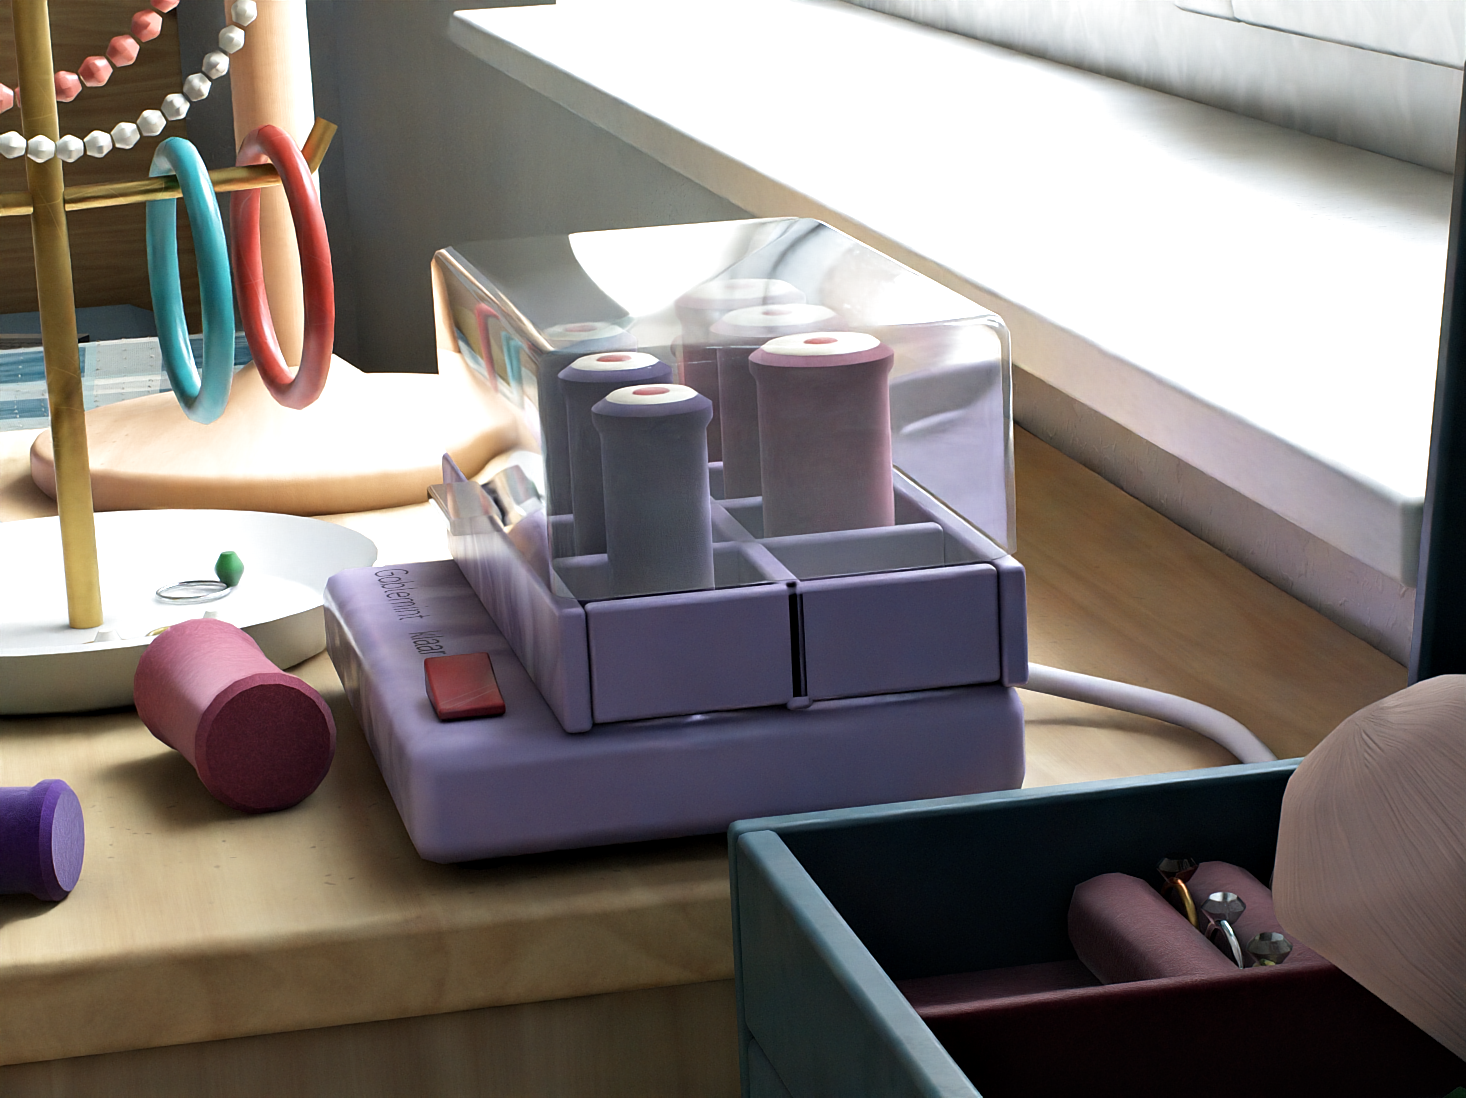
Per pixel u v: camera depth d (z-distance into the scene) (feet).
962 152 4.369
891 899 2.250
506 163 7.692
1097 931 2.200
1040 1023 1.964
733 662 2.481
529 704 2.549
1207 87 4.739
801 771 2.507
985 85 5.087
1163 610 3.119
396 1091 2.480
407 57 9.189
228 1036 2.417
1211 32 4.704
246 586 3.260
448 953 2.433
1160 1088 1.987
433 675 2.555
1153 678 2.909
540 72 5.854
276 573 3.296
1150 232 3.665
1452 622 2.289
